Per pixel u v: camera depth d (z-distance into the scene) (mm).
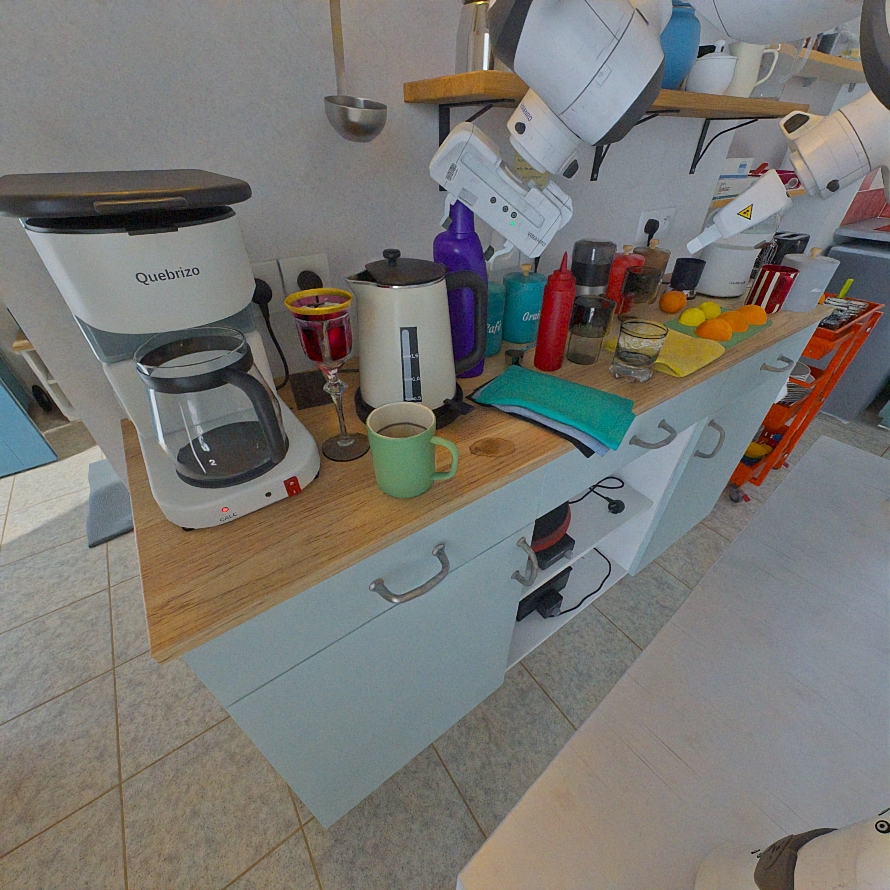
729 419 1085
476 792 983
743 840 405
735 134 1502
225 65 522
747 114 921
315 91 588
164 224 307
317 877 869
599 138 422
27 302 525
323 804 781
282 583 412
